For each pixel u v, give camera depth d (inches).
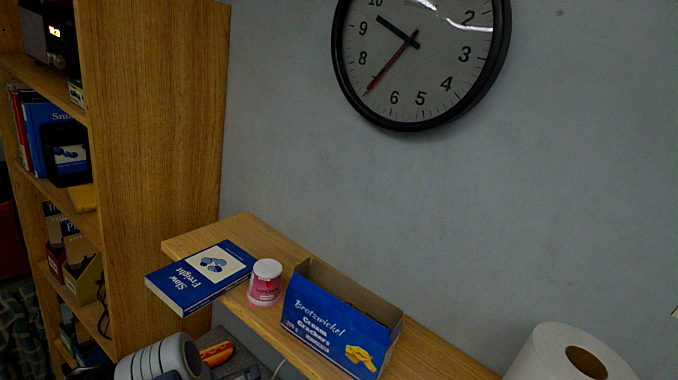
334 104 26.89
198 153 34.01
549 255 20.86
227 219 34.17
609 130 17.74
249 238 32.26
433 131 22.98
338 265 31.01
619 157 17.79
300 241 33.05
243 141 34.06
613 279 19.30
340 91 26.28
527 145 20.03
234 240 31.53
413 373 23.23
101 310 44.29
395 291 28.13
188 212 36.11
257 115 32.02
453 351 25.62
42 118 37.18
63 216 46.02
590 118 18.06
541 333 15.90
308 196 30.95
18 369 61.83
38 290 50.67
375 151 25.87
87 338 52.00
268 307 25.54
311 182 30.32
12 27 37.14
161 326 39.99
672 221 17.24
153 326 39.00
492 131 20.91
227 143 35.55
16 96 36.34
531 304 22.20
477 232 23.02
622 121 17.36
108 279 32.04
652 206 17.53
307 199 31.12
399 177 25.28
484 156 21.54
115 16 23.92
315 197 30.50
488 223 22.45
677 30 15.48
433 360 24.52
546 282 21.35
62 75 32.62
